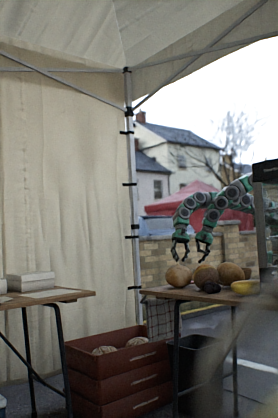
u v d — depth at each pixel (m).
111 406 2.068
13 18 2.363
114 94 2.972
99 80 2.894
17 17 2.364
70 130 2.719
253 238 5.962
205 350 2.137
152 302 2.006
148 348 2.253
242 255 5.763
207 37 2.447
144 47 2.795
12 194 2.421
